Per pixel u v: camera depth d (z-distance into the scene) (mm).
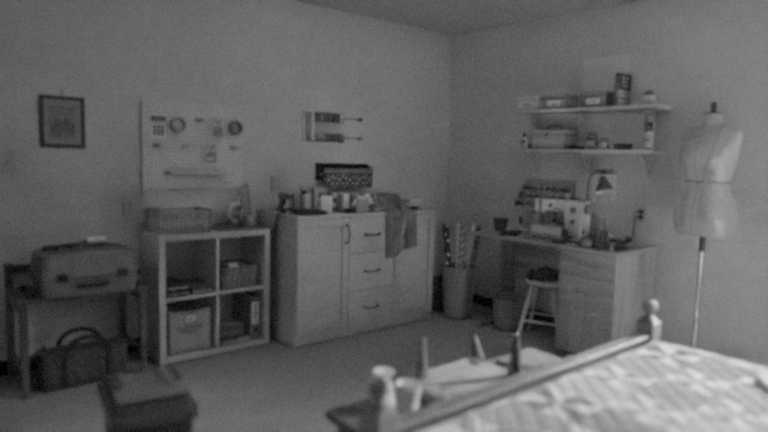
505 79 5036
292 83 4437
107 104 3622
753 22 3595
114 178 3689
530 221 4505
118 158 3693
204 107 3995
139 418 1913
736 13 3664
